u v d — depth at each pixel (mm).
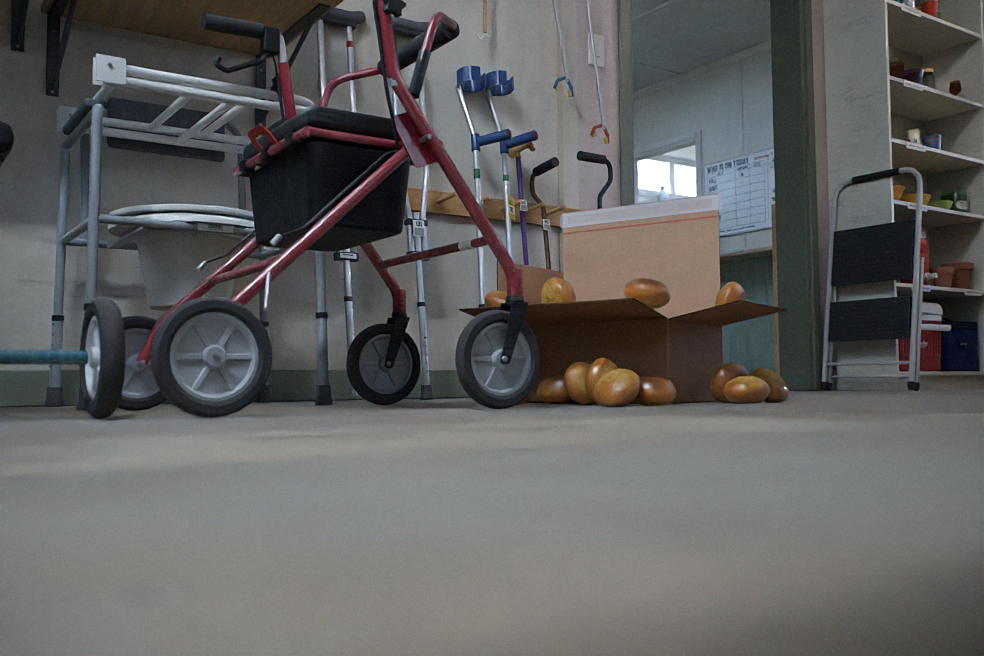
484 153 3050
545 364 2191
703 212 2322
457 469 563
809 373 3951
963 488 446
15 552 296
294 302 2645
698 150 7706
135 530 338
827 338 3948
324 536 322
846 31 4038
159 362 1381
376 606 221
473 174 3021
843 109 4040
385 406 2015
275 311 2612
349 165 1674
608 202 3351
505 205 2958
